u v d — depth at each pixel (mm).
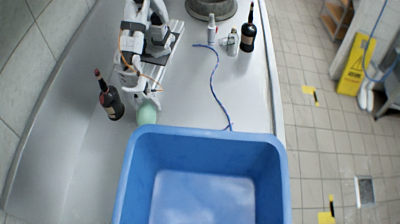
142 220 398
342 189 1258
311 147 1452
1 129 263
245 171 465
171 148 426
